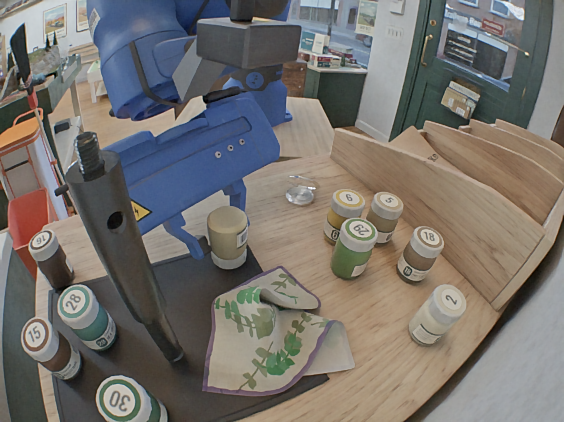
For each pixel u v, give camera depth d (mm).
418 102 2149
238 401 174
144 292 121
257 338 186
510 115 1433
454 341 218
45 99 1062
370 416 169
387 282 271
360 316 240
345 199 280
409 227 339
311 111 737
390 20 2034
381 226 289
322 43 2416
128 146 187
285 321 225
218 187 250
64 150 1697
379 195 293
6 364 215
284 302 210
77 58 1823
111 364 177
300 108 747
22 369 255
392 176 348
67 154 1656
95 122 2678
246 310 196
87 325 160
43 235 202
